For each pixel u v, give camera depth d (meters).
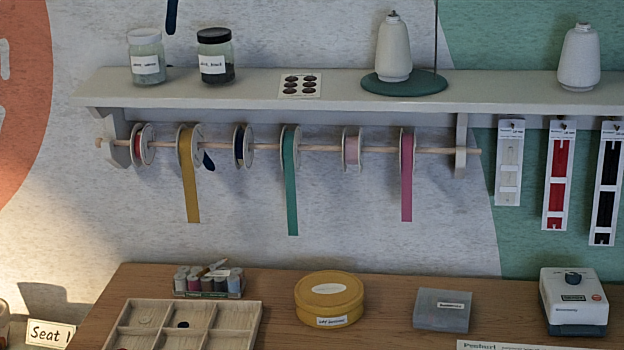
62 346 1.855
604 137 1.528
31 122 1.767
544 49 1.542
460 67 1.580
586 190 1.650
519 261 1.740
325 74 1.585
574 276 1.582
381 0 1.547
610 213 1.590
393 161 1.684
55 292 1.954
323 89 1.514
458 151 1.534
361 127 1.586
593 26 1.511
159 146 1.647
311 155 1.704
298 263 1.821
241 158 1.600
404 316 1.642
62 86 1.720
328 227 1.771
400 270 1.791
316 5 1.569
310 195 1.745
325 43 1.598
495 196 1.611
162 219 1.824
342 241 1.781
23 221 1.880
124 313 1.655
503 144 1.561
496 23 1.534
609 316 1.615
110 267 1.900
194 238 1.833
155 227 1.835
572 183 1.648
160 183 1.785
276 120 1.662
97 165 1.789
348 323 1.623
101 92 1.548
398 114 1.619
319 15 1.576
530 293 1.694
